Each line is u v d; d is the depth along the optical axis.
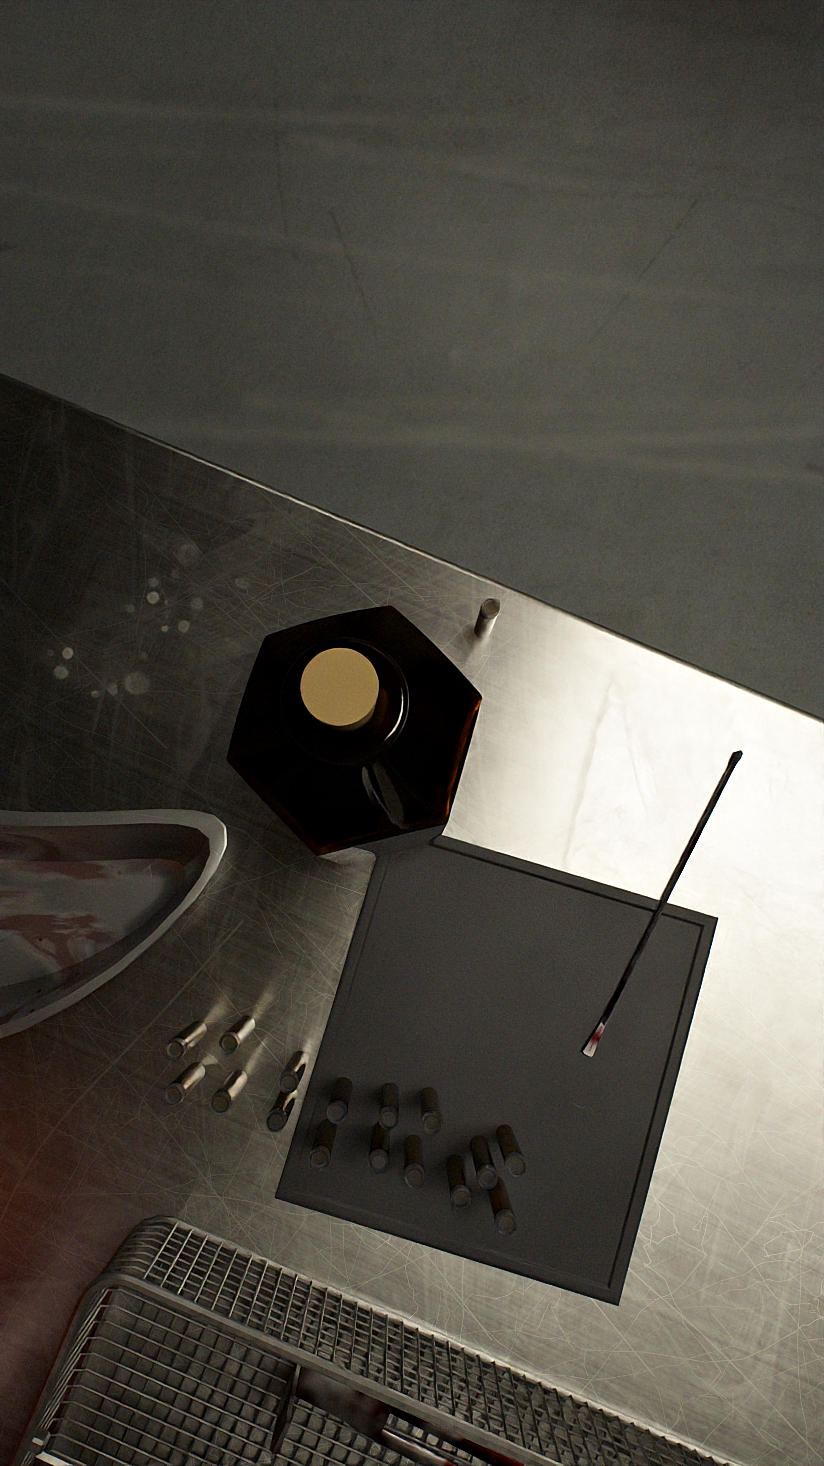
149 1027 0.444
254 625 0.465
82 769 0.457
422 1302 0.430
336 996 0.443
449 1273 0.432
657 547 1.393
